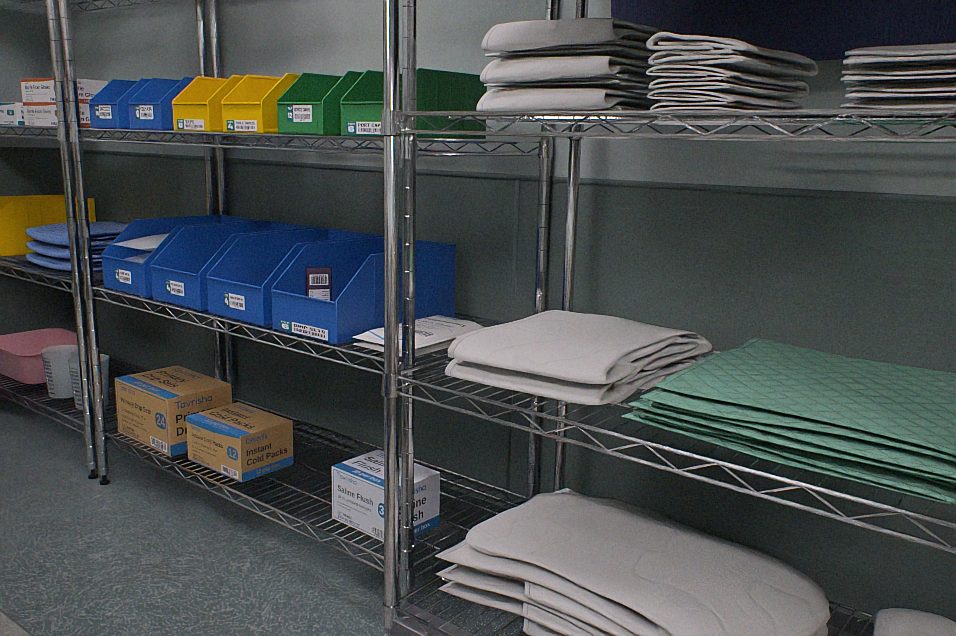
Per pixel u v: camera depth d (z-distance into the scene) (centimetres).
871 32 134.7
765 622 126.0
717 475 171.5
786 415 108.1
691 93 112.3
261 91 190.9
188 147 269.5
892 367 130.5
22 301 316.3
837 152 147.7
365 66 215.4
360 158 221.8
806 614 128.5
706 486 173.5
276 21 233.9
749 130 156.6
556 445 184.2
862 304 149.0
